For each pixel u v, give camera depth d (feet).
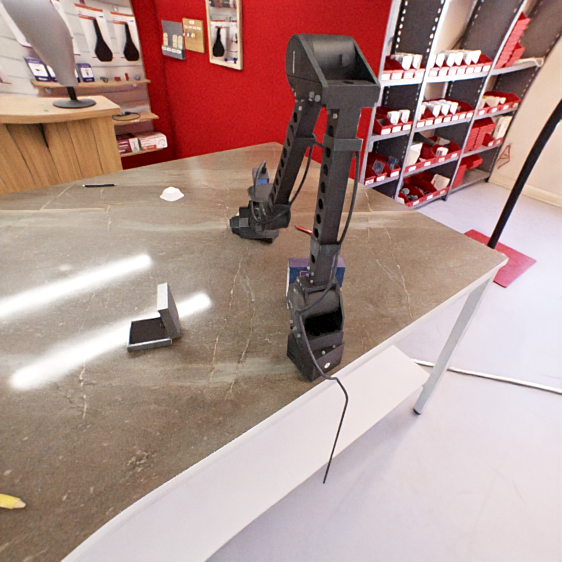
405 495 4.432
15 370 2.254
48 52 4.430
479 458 4.849
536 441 5.108
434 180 11.328
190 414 2.080
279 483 3.796
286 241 3.642
